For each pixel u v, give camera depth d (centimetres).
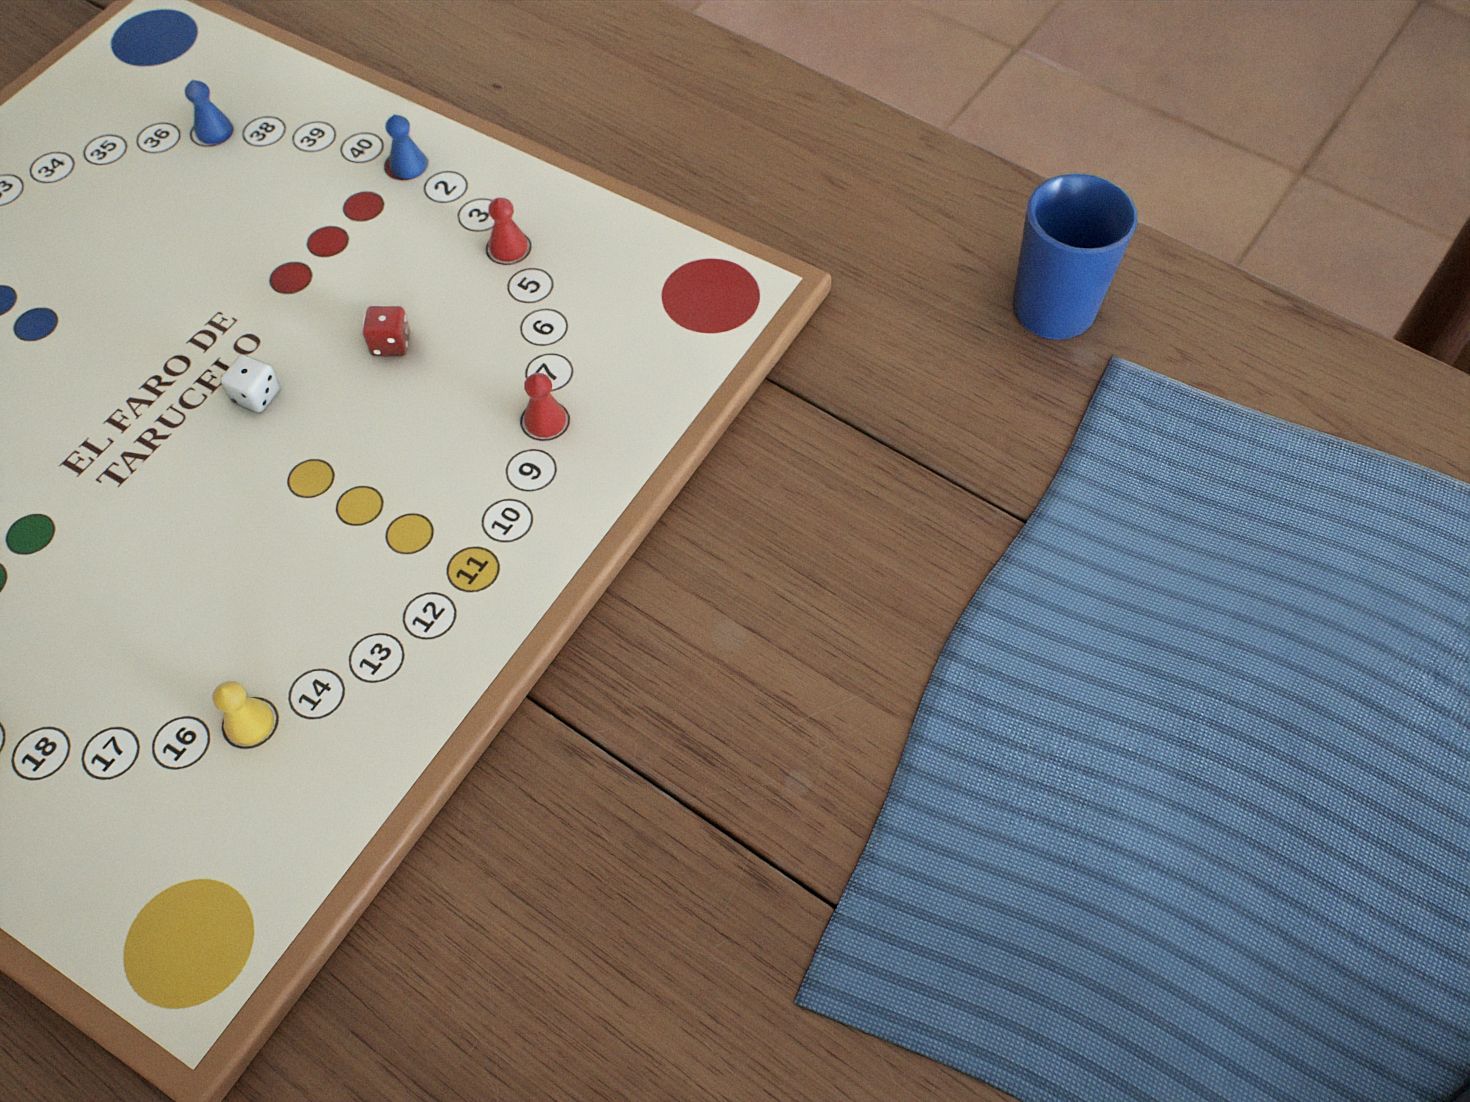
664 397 55.6
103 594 51.2
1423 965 44.9
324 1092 43.3
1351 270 160.3
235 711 46.7
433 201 61.2
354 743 48.0
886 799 48.0
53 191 61.8
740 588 52.4
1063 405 56.7
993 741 49.0
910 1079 43.3
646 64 67.5
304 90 65.0
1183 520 53.7
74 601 51.0
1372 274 160.0
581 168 62.2
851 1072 43.4
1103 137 171.9
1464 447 55.4
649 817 47.8
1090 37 181.4
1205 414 56.3
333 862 45.8
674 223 60.4
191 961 44.2
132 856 46.0
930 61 179.4
